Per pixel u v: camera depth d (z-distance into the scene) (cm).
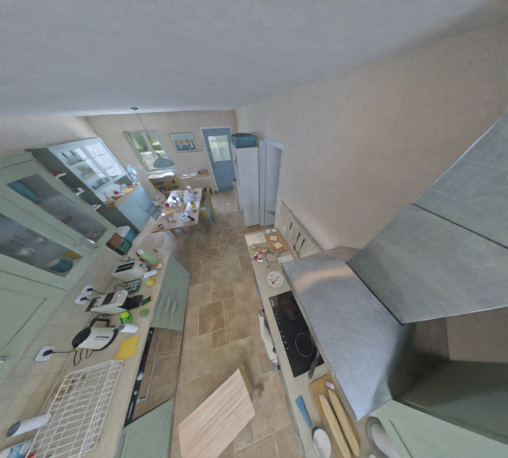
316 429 68.0
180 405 128.1
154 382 107.1
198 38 32.2
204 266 253.1
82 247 96.1
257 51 40.1
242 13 24.7
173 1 21.2
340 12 24.6
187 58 42.9
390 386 37.7
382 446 61.0
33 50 31.0
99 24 25.0
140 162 372.5
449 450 26.2
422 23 27.0
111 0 20.0
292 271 69.1
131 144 348.2
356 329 44.3
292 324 108.7
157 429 98.6
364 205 64.5
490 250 21.9
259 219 340.0
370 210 62.2
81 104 122.9
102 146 287.6
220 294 212.4
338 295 52.0
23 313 63.3
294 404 77.6
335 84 65.0
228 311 193.3
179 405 128.1
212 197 469.7
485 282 23.0
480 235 22.8
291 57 44.8
